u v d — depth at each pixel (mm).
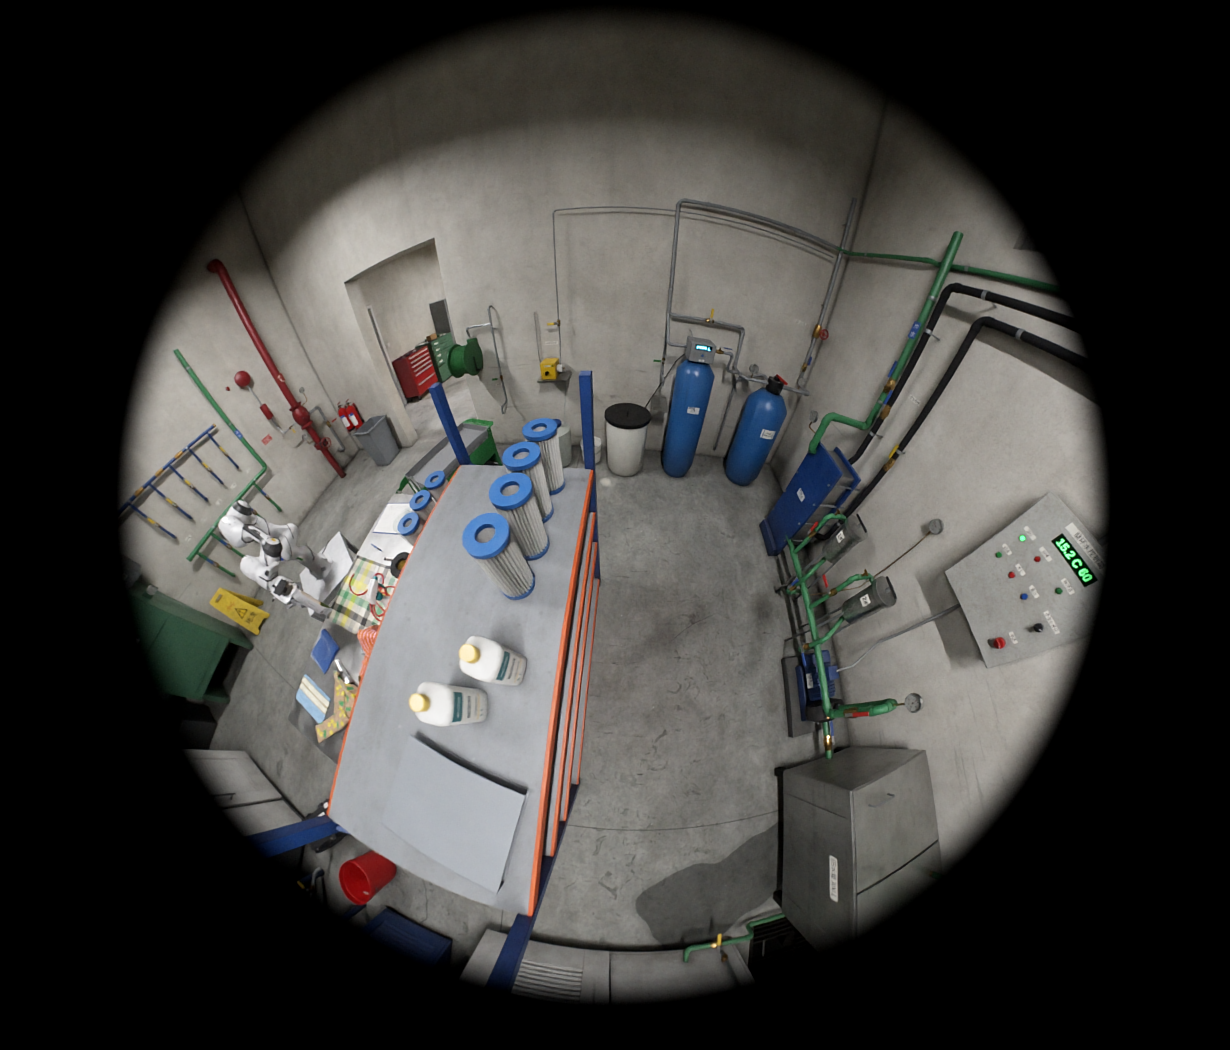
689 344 1665
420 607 598
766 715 1157
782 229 1026
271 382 1281
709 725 1167
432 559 709
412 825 192
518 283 1585
